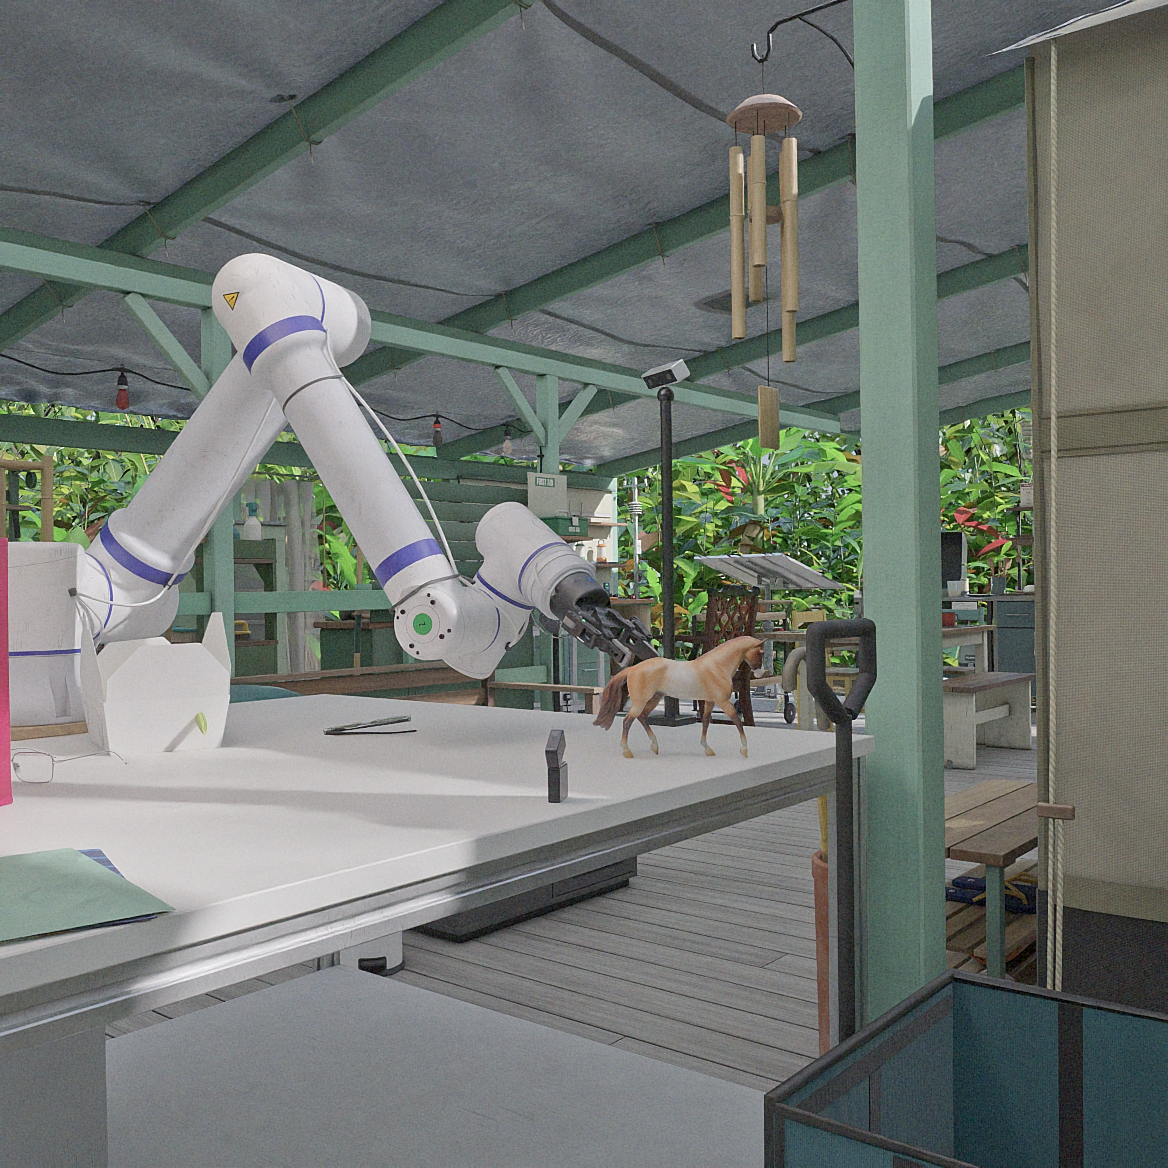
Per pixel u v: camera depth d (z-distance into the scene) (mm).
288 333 1636
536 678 6138
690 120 4003
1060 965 1540
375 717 1973
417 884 971
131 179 3971
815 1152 1087
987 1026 1458
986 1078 1459
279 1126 1659
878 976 1696
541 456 6215
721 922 3438
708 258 5447
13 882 852
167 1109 1716
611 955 3143
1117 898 1639
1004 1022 1444
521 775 1343
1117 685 1643
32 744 1669
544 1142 1603
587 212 4738
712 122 4049
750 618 6758
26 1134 1398
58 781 1337
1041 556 1707
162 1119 1683
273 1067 1867
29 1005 714
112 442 6590
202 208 4080
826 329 6666
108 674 1739
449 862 987
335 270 4924
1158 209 1607
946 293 6205
